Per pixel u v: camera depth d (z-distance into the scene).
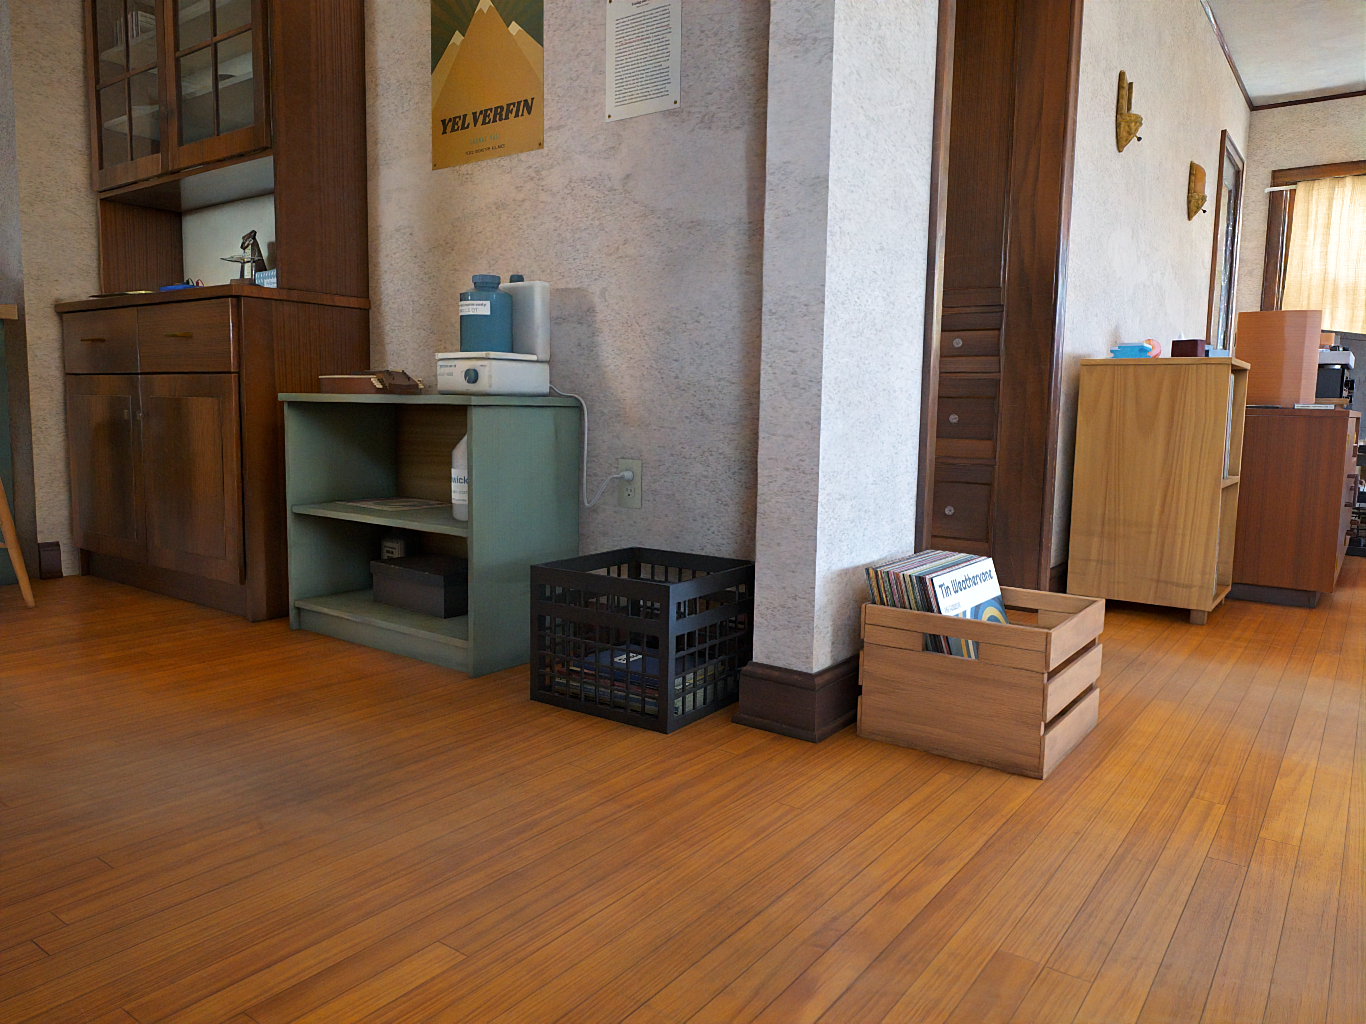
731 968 1.041
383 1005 0.966
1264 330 3.143
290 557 2.506
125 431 2.896
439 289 2.627
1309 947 1.103
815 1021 0.954
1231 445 3.045
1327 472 2.977
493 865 1.262
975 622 1.636
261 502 2.587
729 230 2.059
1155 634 2.651
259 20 2.513
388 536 2.674
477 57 2.471
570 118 2.302
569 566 2.025
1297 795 1.544
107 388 2.952
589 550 2.370
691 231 2.118
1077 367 3.076
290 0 2.543
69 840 1.311
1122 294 3.493
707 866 1.270
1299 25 4.540
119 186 3.071
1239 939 1.117
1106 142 3.148
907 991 1.005
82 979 1.000
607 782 1.546
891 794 1.518
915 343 2.027
